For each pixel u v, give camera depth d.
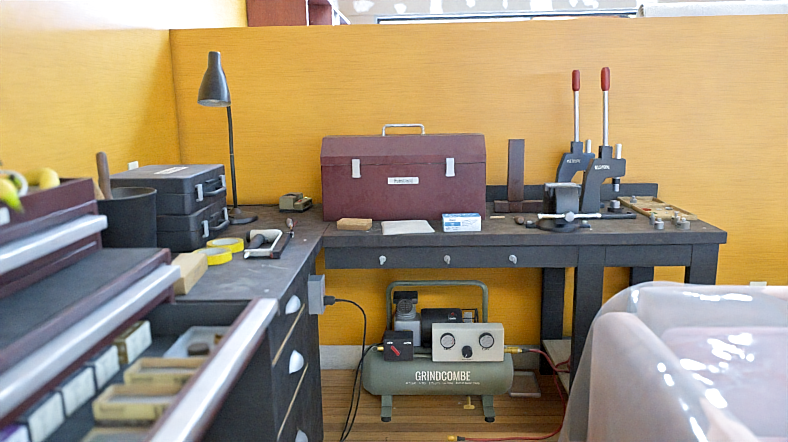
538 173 2.554
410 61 2.478
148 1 2.299
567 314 2.680
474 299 2.682
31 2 1.599
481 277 2.659
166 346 1.220
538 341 2.712
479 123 2.520
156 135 2.356
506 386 2.300
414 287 2.681
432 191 2.186
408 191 2.190
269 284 1.500
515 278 2.654
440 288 2.677
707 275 2.021
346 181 2.191
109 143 1.996
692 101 2.469
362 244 2.007
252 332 1.089
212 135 2.573
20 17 1.554
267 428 1.485
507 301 2.678
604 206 2.372
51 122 1.681
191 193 1.806
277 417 1.506
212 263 1.681
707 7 2.596
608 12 7.133
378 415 2.366
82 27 1.842
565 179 2.391
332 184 2.195
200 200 1.846
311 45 2.479
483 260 2.039
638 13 2.699
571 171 2.384
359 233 2.028
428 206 2.198
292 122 2.548
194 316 1.274
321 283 1.928
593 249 2.017
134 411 0.917
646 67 2.448
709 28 2.408
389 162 2.170
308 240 1.945
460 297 2.682
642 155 2.522
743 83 2.447
